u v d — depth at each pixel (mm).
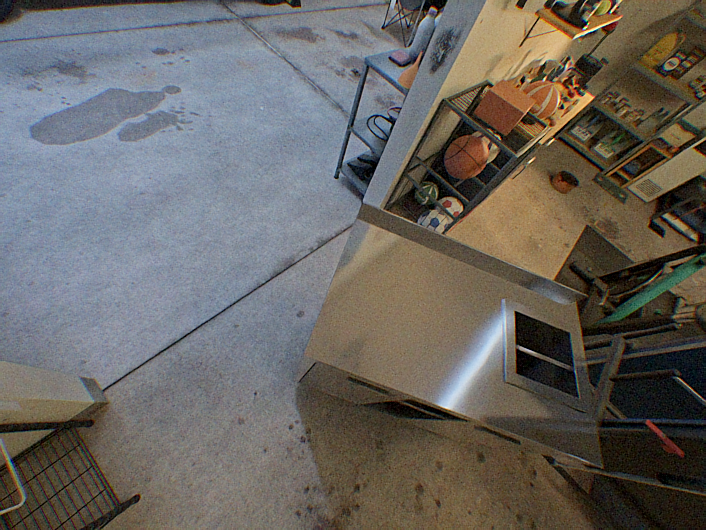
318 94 2839
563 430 863
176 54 2581
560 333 1063
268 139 2355
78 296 1458
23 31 2242
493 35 1260
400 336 876
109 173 1837
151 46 2546
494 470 1561
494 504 1481
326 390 1356
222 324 1569
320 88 2898
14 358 1277
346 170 2224
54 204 1653
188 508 1187
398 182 1868
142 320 1479
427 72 1286
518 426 834
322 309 855
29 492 1098
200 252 1736
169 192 1881
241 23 3112
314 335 811
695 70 2896
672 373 1003
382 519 1333
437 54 1217
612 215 3142
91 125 1980
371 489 1378
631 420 1016
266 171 2182
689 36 2814
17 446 1009
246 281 1722
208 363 1461
